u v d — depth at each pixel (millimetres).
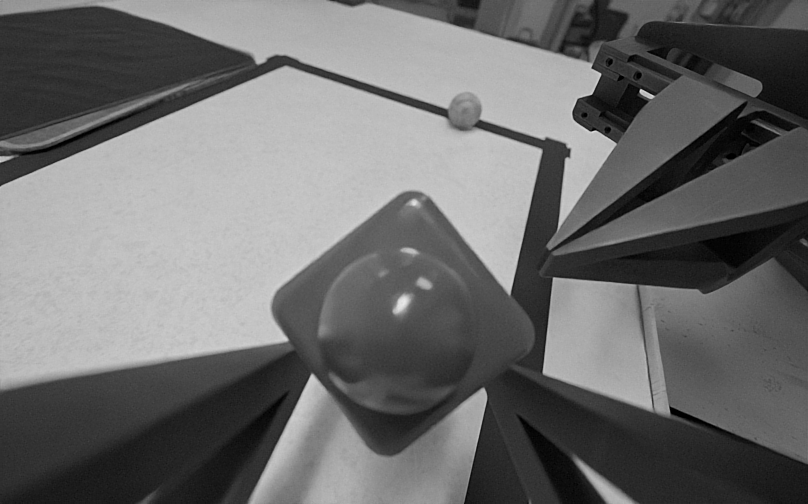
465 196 282
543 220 274
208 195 239
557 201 296
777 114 108
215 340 168
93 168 241
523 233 259
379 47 517
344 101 372
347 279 57
